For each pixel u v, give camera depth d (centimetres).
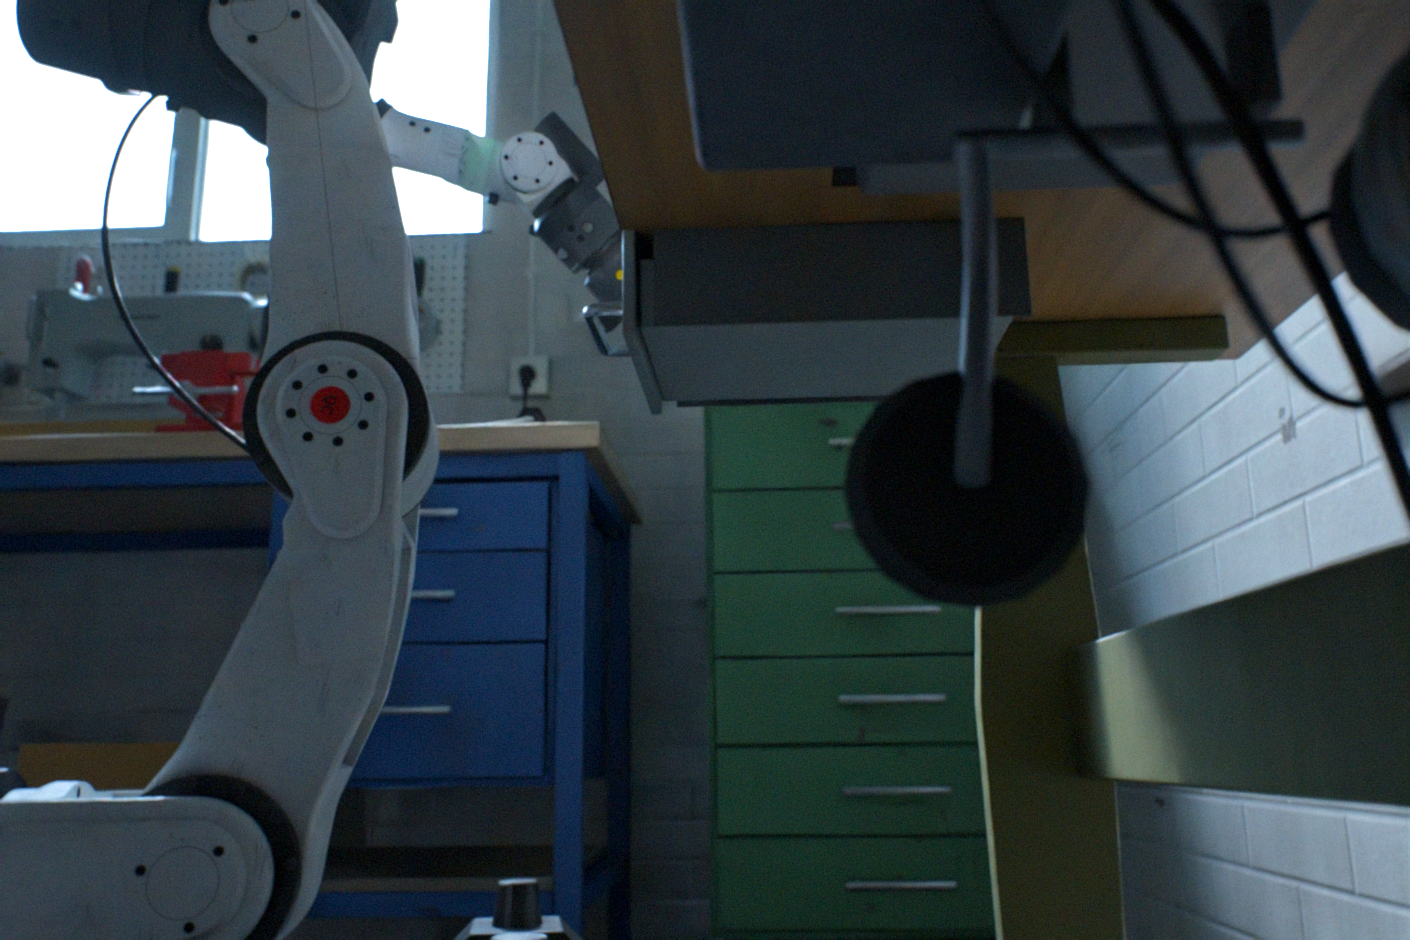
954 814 197.2
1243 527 138.6
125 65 105.9
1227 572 143.8
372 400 94.4
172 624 262.3
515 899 111.3
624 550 251.3
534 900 112.2
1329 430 116.9
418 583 190.6
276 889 88.3
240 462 196.4
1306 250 39.9
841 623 205.4
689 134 73.5
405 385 98.5
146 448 194.9
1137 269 95.5
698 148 53.5
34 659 262.0
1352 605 51.0
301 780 91.6
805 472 211.8
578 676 185.3
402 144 139.1
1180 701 72.8
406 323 101.2
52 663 261.6
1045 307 103.5
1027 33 44.7
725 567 208.6
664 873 245.0
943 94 48.8
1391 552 47.7
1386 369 105.9
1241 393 138.2
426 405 98.3
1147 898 177.9
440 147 139.4
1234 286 32.9
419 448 97.4
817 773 199.8
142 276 279.3
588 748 219.5
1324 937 120.7
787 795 199.3
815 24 43.9
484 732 184.6
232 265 278.8
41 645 262.7
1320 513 119.2
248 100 105.9
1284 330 126.4
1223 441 144.0
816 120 50.7
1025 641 100.8
